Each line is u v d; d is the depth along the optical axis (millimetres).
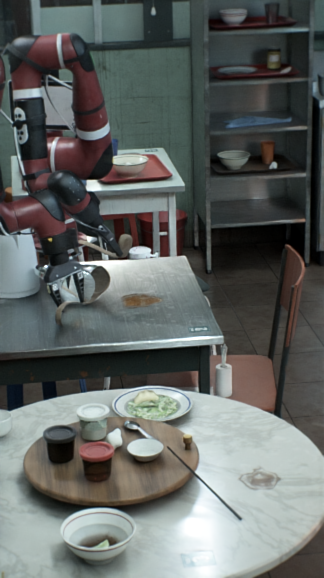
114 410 2672
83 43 3458
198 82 5791
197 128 5927
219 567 2097
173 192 4721
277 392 3391
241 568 2092
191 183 6219
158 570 2094
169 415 2670
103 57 5944
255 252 6225
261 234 6360
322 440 4151
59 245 3224
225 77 5640
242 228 6336
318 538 3548
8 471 2461
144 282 3575
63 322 3275
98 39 5941
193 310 3331
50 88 3761
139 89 6019
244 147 6166
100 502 2244
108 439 2423
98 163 3684
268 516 2256
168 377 3625
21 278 3460
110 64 5960
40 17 5875
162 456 2402
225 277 5856
